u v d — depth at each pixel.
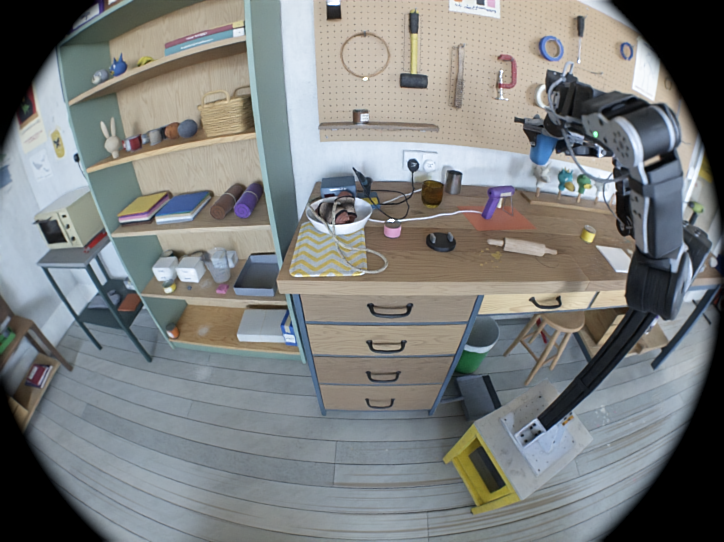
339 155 1.190
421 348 0.922
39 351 1.244
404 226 0.911
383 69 0.909
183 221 1.087
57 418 1.010
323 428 1.237
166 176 1.211
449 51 0.866
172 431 1.146
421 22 0.804
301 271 0.730
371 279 0.707
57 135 1.010
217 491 0.937
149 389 1.329
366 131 1.099
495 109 0.991
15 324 0.979
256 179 1.233
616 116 0.214
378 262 0.761
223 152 1.150
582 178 1.009
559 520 0.718
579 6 0.613
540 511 0.783
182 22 0.763
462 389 1.370
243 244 1.455
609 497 0.709
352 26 0.831
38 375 1.072
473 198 1.097
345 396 1.148
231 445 1.134
